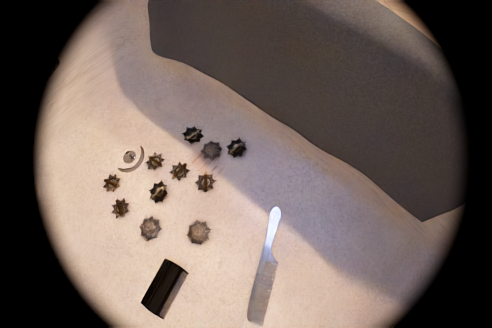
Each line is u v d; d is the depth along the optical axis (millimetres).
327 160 395
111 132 439
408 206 319
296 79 311
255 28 282
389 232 363
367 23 199
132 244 356
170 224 372
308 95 316
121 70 452
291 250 358
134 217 375
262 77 350
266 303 322
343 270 343
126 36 418
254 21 273
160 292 323
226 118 456
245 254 355
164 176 407
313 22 225
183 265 345
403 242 354
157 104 470
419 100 206
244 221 376
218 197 393
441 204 265
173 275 334
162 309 313
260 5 246
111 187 393
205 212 382
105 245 352
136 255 349
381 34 195
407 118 232
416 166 268
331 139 335
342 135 317
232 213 381
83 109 423
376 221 371
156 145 432
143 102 470
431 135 222
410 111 223
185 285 333
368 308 316
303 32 244
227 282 337
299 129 377
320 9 213
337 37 219
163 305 315
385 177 321
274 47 290
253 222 376
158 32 391
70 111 406
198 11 322
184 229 369
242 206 386
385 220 368
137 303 316
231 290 332
